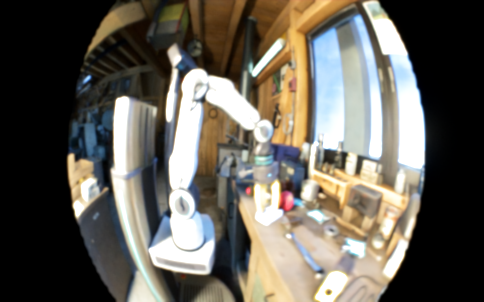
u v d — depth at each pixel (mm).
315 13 777
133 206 297
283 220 483
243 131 2060
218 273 1042
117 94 3881
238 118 440
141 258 298
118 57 2668
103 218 394
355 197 432
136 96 4304
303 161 969
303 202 646
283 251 339
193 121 409
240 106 436
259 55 2441
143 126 378
